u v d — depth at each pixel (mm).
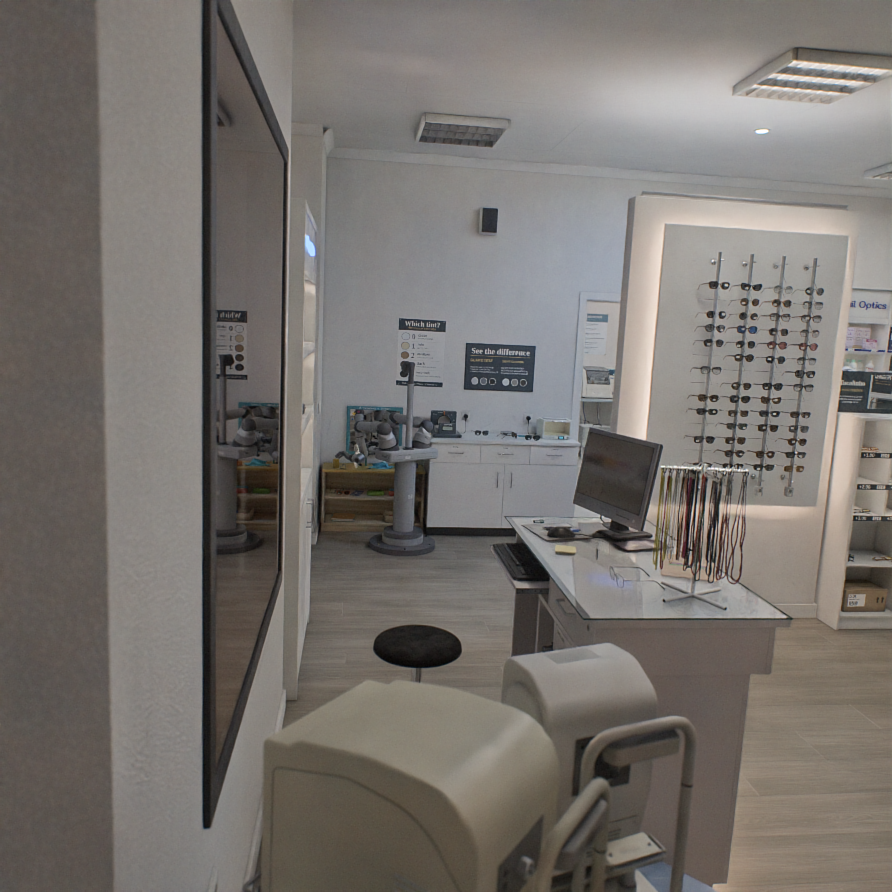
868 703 3793
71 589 912
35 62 822
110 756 949
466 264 6567
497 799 1019
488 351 6693
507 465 6398
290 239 3244
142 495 1055
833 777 3129
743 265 4443
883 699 3844
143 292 1031
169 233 1163
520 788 1065
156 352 1107
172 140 1165
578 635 2306
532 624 3227
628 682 1377
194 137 1317
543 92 4564
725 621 2165
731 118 4918
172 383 1209
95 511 901
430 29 3678
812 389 4446
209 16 1352
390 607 4783
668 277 4406
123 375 953
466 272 6577
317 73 4408
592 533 2972
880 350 6869
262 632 2450
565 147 5891
